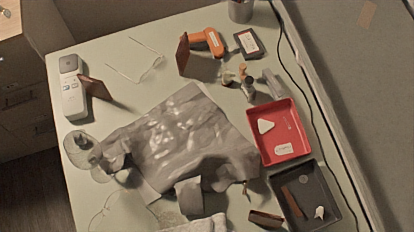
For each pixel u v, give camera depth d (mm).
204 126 1153
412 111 542
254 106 1183
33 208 1903
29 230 1861
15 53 1270
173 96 1191
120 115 1181
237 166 1044
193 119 1151
